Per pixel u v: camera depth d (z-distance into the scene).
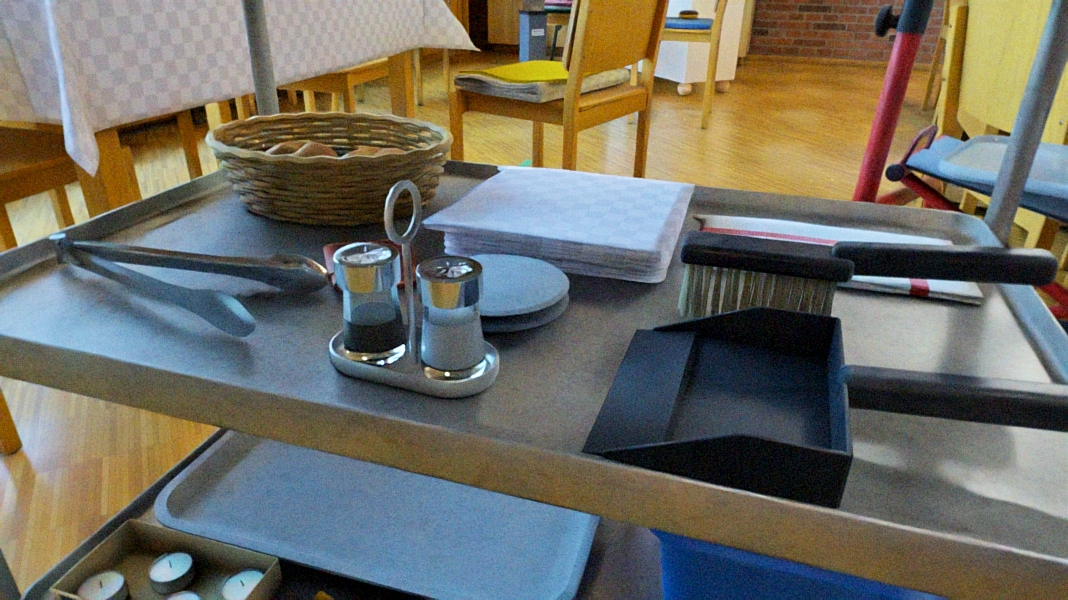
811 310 0.521
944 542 0.315
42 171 1.276
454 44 2.171
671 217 0.649
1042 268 0.456
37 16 1.045
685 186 0.734
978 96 1.318
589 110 1.787
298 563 0.682
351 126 0.825
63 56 1.013
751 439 0.354
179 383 0.428
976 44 1.317
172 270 0.604
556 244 0.595
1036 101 0.629
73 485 1.185
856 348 0.501
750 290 0.584
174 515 0.739
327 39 1.657
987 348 0.503
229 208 0.747
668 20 3.560
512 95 1.812
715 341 0.499
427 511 0.769
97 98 1.132
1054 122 1.129
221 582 0.683
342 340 0.487
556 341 0.504
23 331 0.507
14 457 1.247
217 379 0.418
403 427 0.386
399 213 0.712
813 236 0.679
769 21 5.661
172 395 0.435
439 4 2.110
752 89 4.625
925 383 0.385
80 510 1.133
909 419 0.426
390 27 1.928
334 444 0.409
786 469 0.355
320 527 0.746
